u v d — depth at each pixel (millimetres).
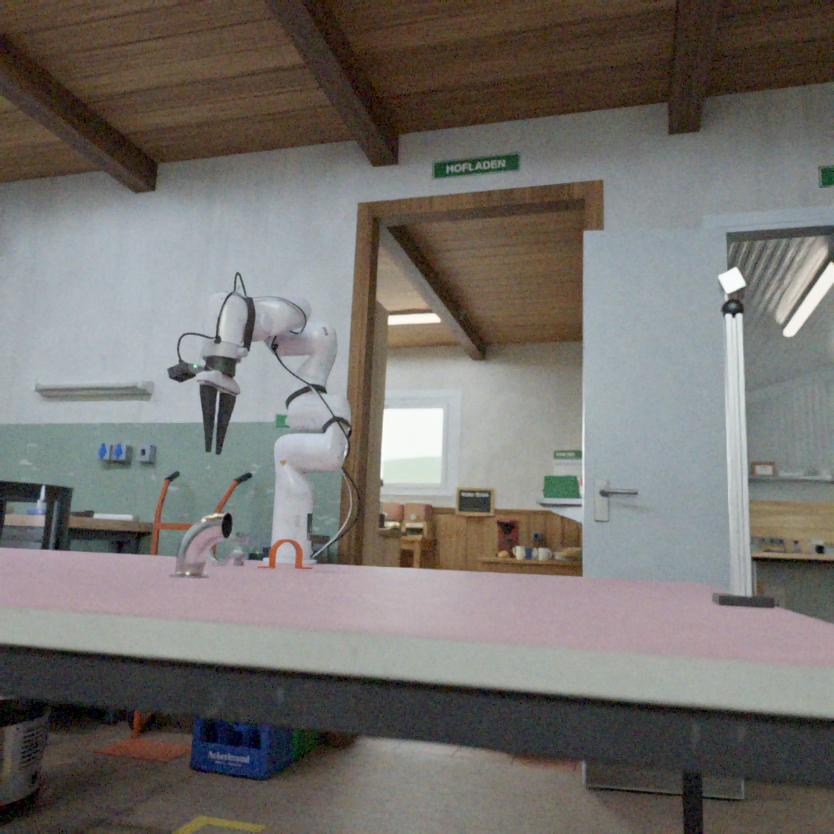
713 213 2963
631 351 2850
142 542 3426
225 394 1464
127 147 3560
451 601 748
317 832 2118
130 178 3643
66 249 3860
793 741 398
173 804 2291
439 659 442
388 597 767
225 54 2911
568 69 2914
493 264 4944
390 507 6593
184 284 3614
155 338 3606
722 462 2731
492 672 433
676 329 2840
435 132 3377
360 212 3404
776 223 2886
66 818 2144
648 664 413
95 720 3274
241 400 3412
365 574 1315
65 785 2421
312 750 2946
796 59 2801
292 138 3498
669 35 2707
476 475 6709
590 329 2887
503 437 6702
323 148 3530
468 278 5220
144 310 3653
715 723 409
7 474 3710
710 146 3014
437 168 3340
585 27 2677
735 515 892
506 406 6745
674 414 2785
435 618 564
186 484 3415
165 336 3592
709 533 2694
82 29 2800
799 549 7387
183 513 3393
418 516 6507
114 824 2114
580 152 3165
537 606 729
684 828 1492
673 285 2872
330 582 1006
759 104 2989
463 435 6809
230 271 3553
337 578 1126
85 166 3849
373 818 2244
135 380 3541
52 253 3882
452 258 4875
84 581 818
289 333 1858
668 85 2987
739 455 907
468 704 443
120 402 3597
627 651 419
